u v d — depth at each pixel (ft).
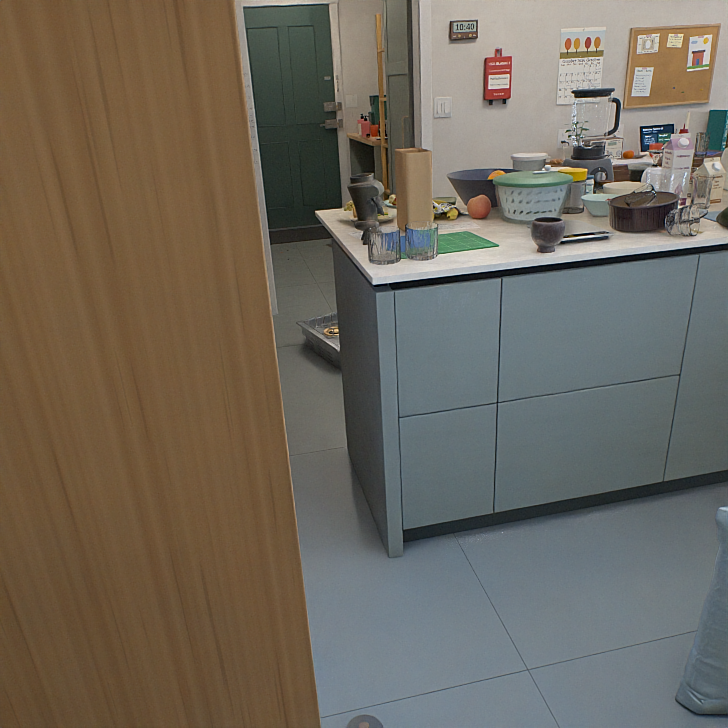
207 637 0.920
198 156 0.680
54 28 0.597
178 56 0.640
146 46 0.627
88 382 0.728
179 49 0.638
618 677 5.189
